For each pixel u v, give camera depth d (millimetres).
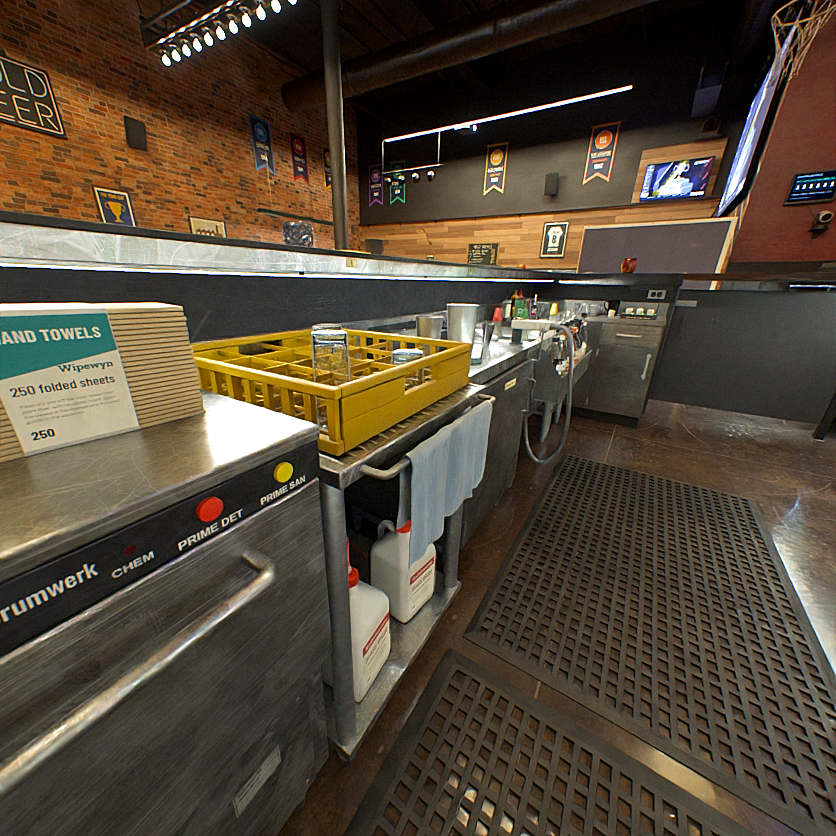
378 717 901
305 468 449
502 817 746
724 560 1428
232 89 7878
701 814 758
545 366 1586
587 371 2704
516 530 1573
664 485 1938
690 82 7063
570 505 1742
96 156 6328
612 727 897
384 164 10759
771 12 5266
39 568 256
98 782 323
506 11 5631
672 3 6734
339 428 537
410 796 764
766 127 4354
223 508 364
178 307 426
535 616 1165
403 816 737
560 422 2790
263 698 475
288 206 9518
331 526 574
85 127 6158
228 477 359
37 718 275
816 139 4056
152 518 310
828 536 1602
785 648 1108
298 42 7956
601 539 1519
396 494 1309
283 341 999
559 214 8755
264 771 565
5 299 619
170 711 365
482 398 896
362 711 835
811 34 3895
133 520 296
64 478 323
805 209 4230
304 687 607
